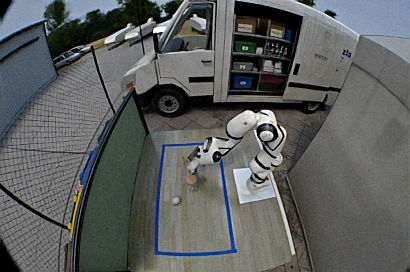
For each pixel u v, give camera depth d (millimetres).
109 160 793
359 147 784
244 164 1337
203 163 969
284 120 3082
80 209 411
